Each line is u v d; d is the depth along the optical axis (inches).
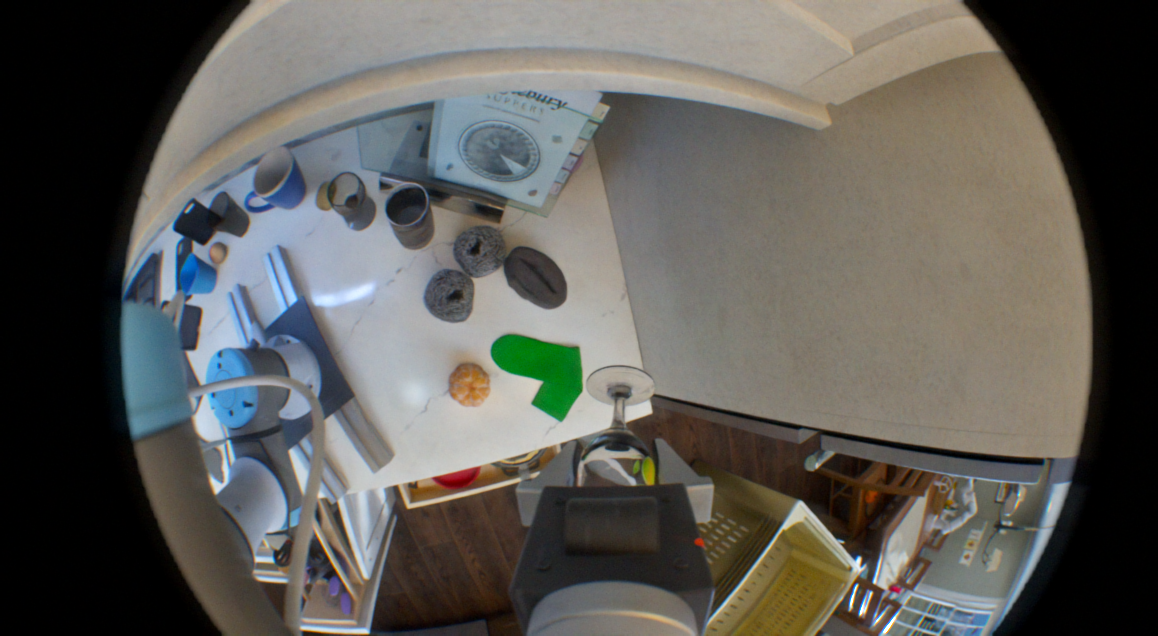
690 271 19.61
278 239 17.26
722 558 47.96
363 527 28.75
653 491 7.25
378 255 20.43
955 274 6.86
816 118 9.13
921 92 5.68
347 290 19.61
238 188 15.05
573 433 25.08
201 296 13.84
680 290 20.90
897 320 9.28
